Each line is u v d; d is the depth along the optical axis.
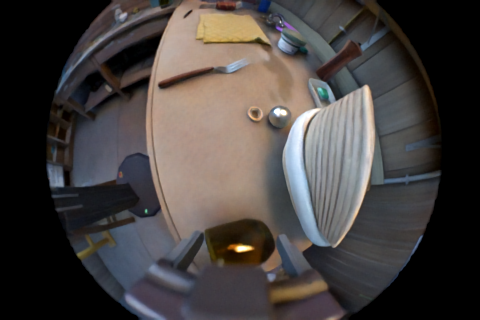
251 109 0.212
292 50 0.284
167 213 0.151
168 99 0.184
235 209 0.181
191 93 0.198
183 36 0.221
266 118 0.226
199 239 0.106
